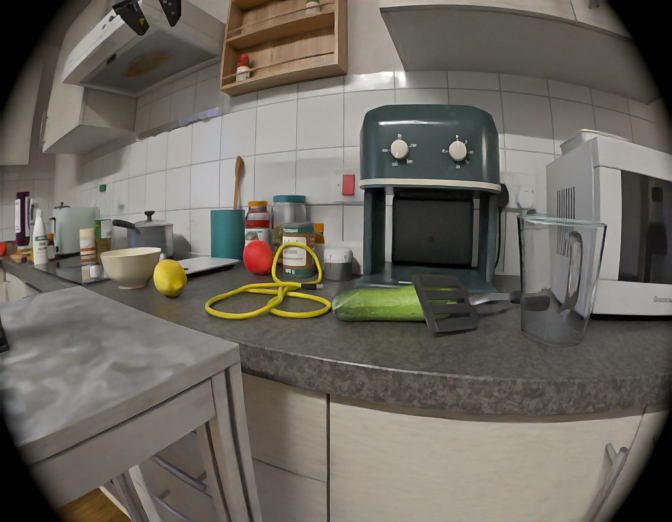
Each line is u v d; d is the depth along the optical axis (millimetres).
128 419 180
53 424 123
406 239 769
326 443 368
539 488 275
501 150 747
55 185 1666
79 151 1326
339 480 368
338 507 375
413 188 543
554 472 268
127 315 343
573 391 237
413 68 782
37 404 133
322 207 941
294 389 372
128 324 314
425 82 793
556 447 267
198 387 246
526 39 507
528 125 708
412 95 811
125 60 824
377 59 837
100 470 148
